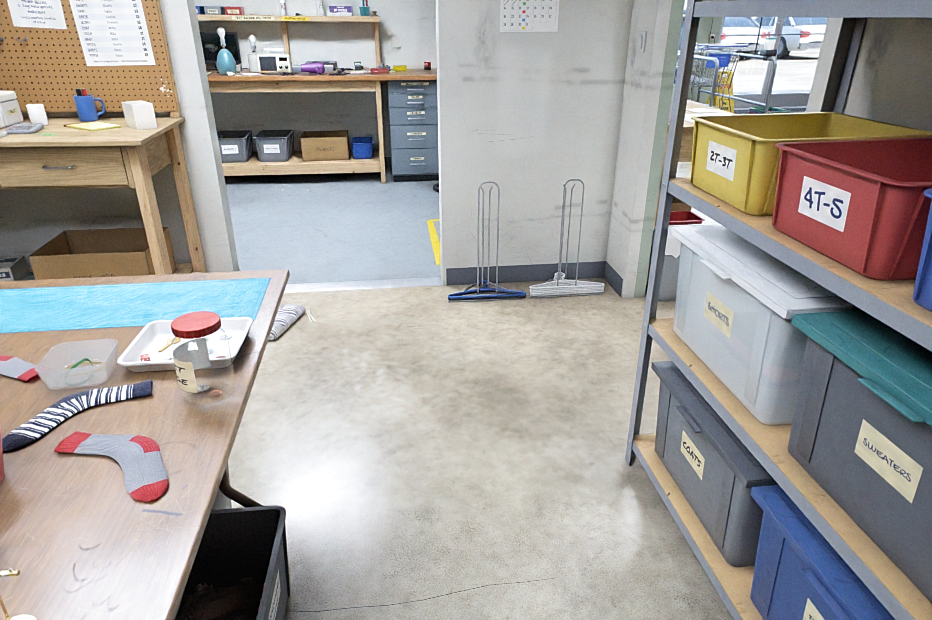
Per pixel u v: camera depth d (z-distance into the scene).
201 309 1.438
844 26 1.640
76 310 1.432
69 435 0.997
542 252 3.514
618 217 3.359
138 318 1.395
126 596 0.737
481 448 2.200
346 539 1.823
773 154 1.343
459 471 2.090
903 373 1.045
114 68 2.826
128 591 0.743
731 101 8.959
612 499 1.973
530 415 2.381
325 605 1.623
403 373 2.657
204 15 5.285
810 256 1.182
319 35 5.646
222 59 5.066
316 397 2.491
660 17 2.793
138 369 1.180
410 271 3.706
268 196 5.207
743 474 1.468
